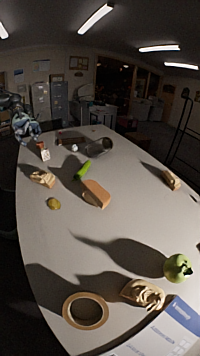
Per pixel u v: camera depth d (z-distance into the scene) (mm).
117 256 292
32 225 334
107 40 1721
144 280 216
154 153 2352
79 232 341
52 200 416
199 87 2837
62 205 410
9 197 932
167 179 540
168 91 4159
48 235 319
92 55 2446
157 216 401
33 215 362
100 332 117
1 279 529
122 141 858
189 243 310
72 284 221
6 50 1151
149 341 76
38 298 170
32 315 379
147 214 407
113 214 401
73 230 344
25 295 504
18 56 1505
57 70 2382
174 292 192
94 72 2891
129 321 142
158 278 235
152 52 2001
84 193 419
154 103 4309
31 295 521
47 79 2435
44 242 299
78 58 2359
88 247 308
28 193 431
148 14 482
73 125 3294
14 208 856
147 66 3367
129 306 178
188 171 1987
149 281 231
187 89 3340
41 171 478
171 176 505
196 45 789
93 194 396
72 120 3651
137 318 147
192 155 2606
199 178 1853
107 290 216
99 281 234
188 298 163
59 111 2770
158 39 1185
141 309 168
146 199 461
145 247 313
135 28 987
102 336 107
